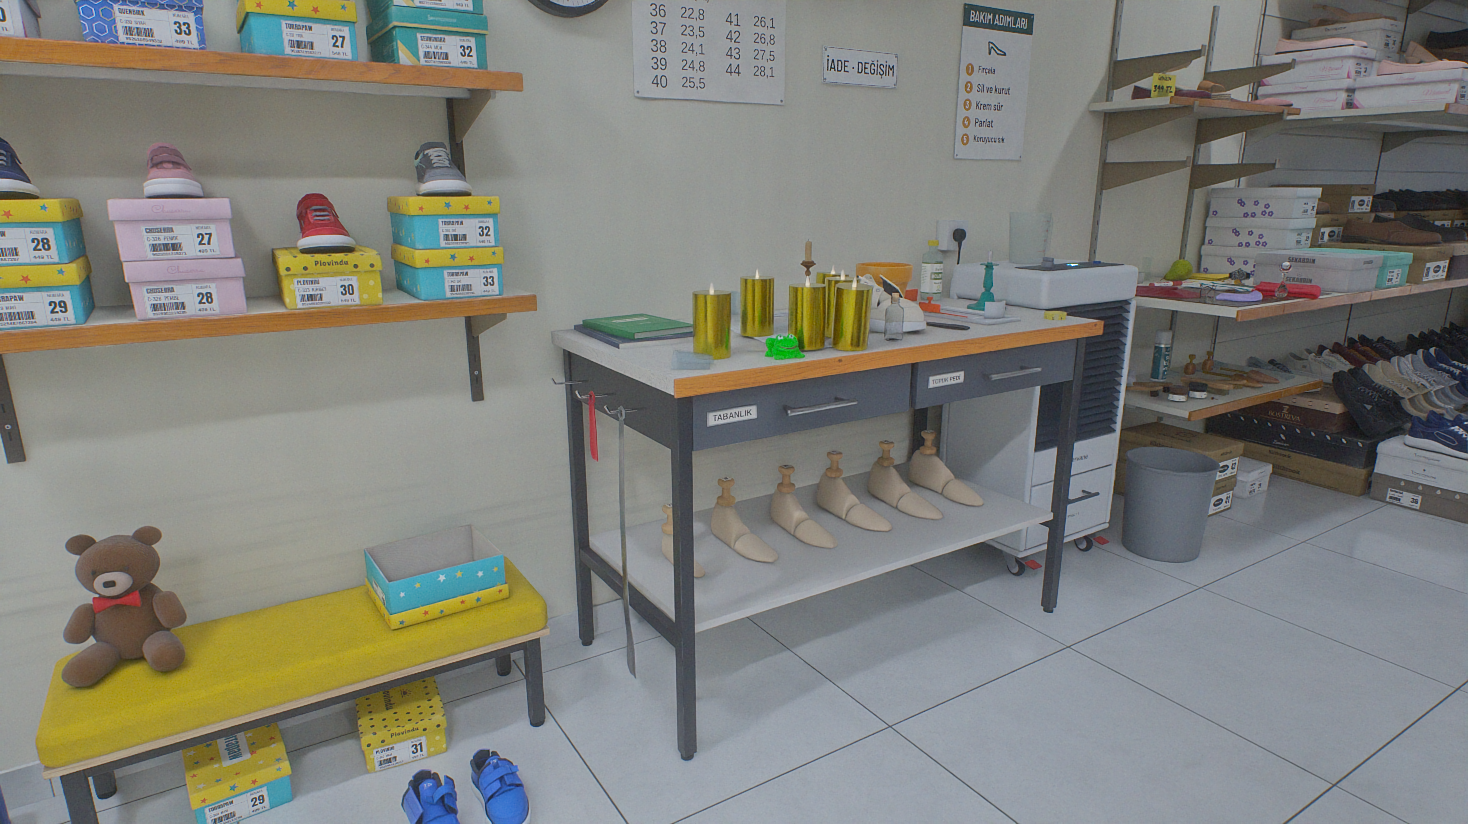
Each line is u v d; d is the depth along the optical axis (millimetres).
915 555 1962
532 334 1914
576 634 2141
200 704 1415
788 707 1871
